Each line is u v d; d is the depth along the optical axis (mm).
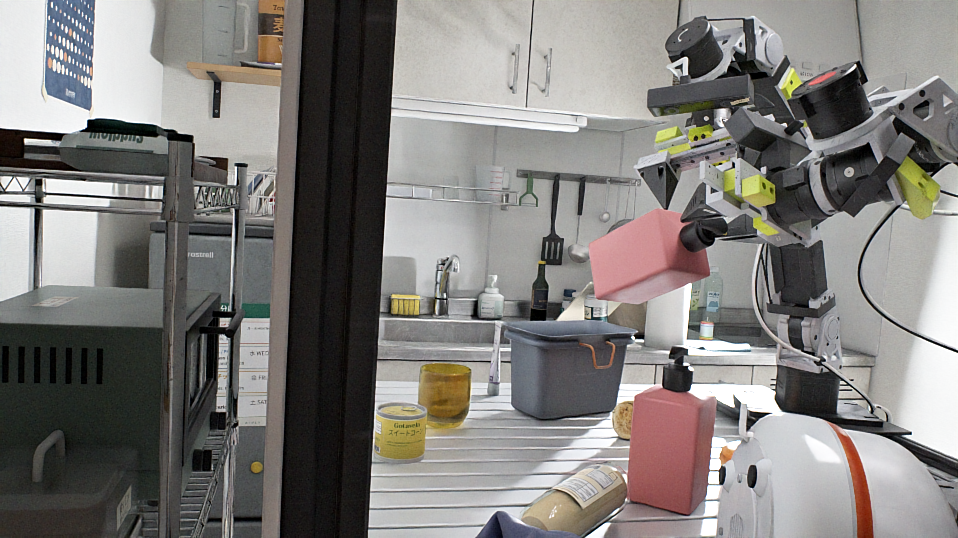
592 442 1085
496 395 1321
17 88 1138
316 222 246
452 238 2477
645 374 2035
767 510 496
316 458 254
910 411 2060
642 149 2597
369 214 249
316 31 241
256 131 2314
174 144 610
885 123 698
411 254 2451
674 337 2080
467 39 2084
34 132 774
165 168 650
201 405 1010
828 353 1187
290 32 239
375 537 732
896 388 2114
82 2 1428
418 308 2393
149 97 2075
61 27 1318
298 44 240
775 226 780
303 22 241
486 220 2497
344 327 257
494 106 2147
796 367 1206
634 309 2243
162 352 626
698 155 950
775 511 488
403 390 1314
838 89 675
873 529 465
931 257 2015
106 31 1610
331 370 258
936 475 964
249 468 1802
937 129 690
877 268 2202
